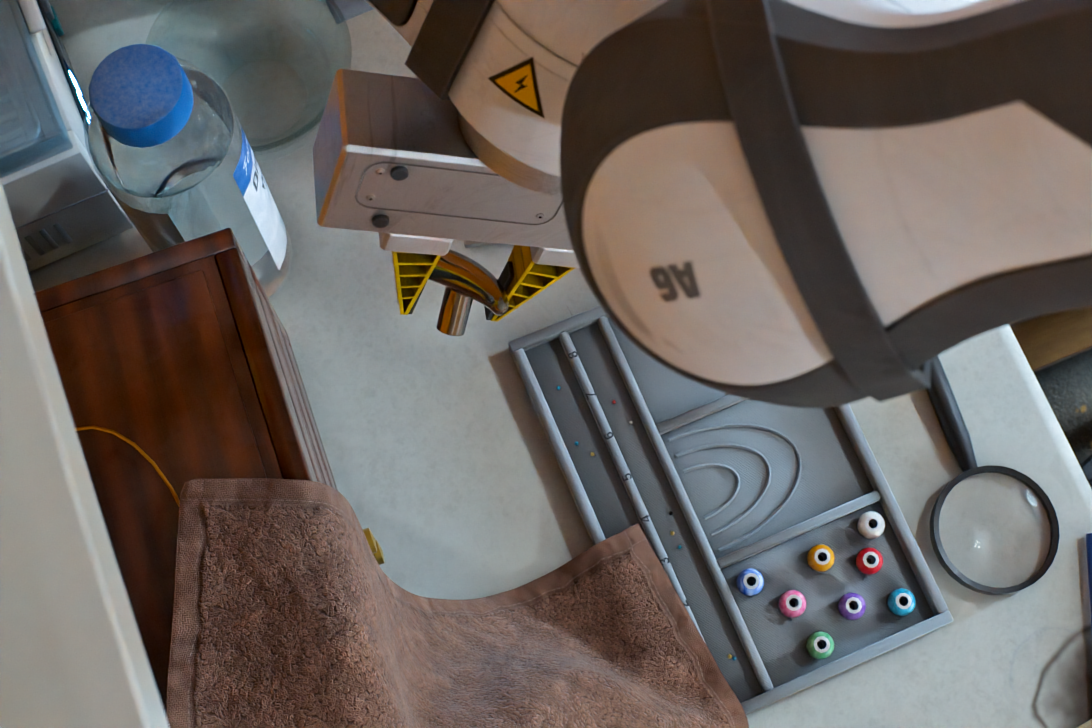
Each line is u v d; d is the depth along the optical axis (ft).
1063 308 0.903
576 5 1.294
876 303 0.944
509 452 2.391
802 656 2.279
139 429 1.863
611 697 2.089
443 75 1.435
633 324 1.055
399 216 1.608
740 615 2.280
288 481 1.833
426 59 1.437
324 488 1.849
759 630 2.290
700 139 0.941
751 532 2.333
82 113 2.392
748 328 0.987
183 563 1.794
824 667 2.251
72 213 2.342
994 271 0.901
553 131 1.403
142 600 1.798
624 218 0.994
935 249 0.904
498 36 1.360
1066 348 4.585
